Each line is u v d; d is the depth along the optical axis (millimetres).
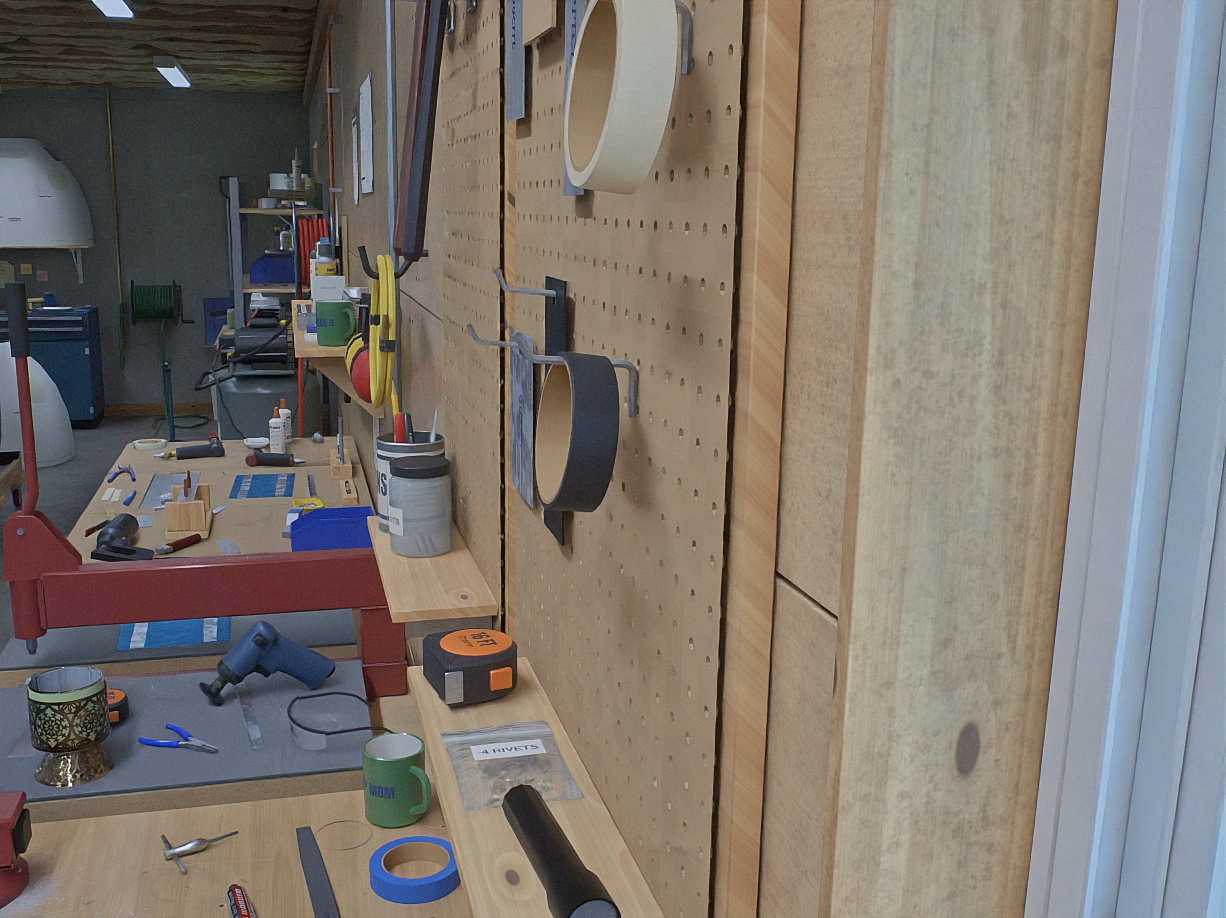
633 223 652
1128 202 435
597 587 764
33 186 8549
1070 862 483
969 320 449
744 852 560
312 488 3310
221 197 9151
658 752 646
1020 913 520
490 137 1086
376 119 2677
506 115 959
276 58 6895
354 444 3926
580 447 608
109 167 8892
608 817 748
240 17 5502
